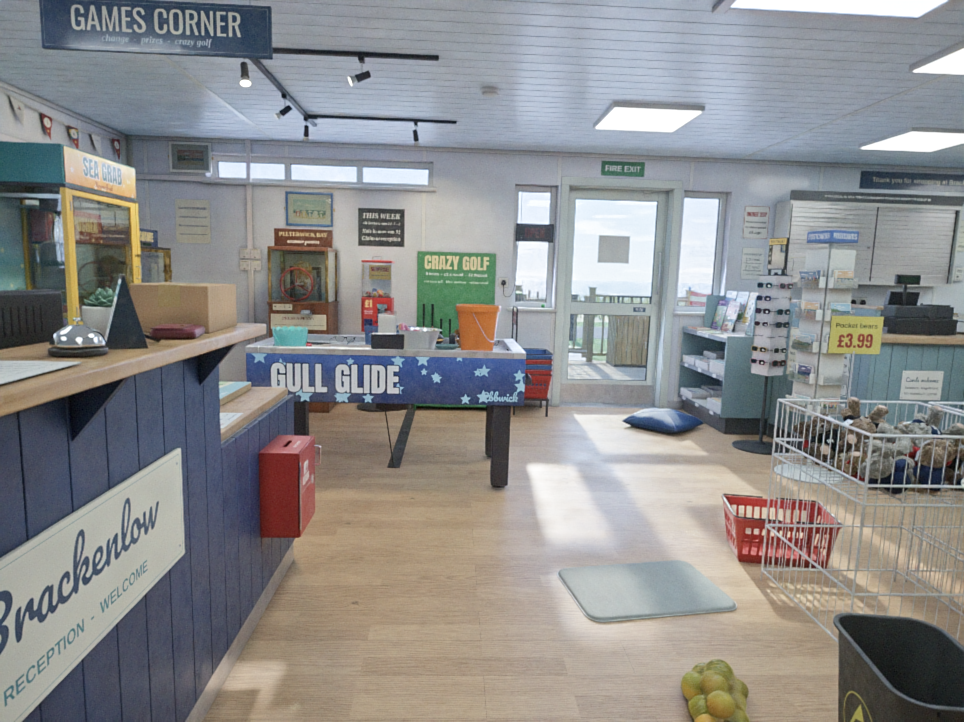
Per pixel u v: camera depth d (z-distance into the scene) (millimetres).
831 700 1884
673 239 5907
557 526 3145
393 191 5740
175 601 1513
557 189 5871
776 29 2853
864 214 5738
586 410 5949
